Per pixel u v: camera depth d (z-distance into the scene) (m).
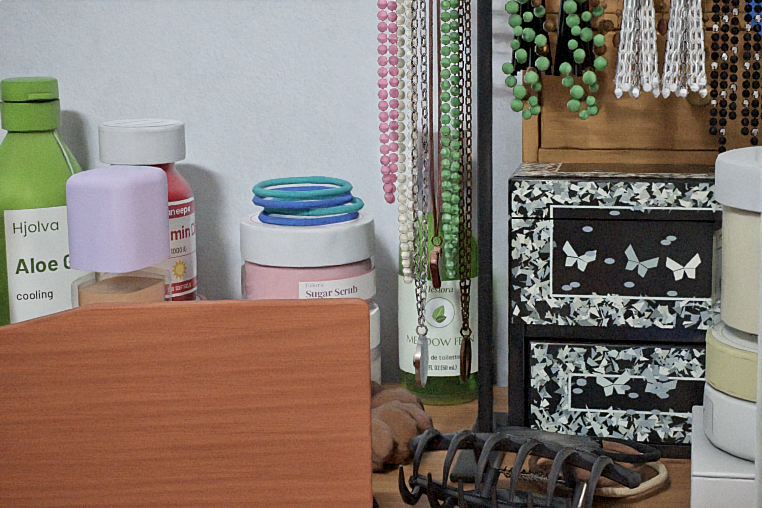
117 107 0.816
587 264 0.663
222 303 0.492
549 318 0.670
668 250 0.655
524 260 0.667
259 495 0.503
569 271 0.665
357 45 0.787
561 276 0.666
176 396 0.497
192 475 0.501
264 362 0.496
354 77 0.790
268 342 0.494
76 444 0.498
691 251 0.654
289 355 0.495
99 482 0.501
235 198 0.813
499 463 0.662
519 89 0.632
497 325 0.800
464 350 0.694
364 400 0.499
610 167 0.684
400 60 0.670
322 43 0.790
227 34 0.798
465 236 0.703
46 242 0.775
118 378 0.495
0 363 0.493
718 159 0.582
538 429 0.680
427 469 0.663
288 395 0.498
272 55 0.796
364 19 0.784
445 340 0.746
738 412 0.575
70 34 0.814
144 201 0.685
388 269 0.805
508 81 0.637
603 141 0.695
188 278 0.755
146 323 0.492
